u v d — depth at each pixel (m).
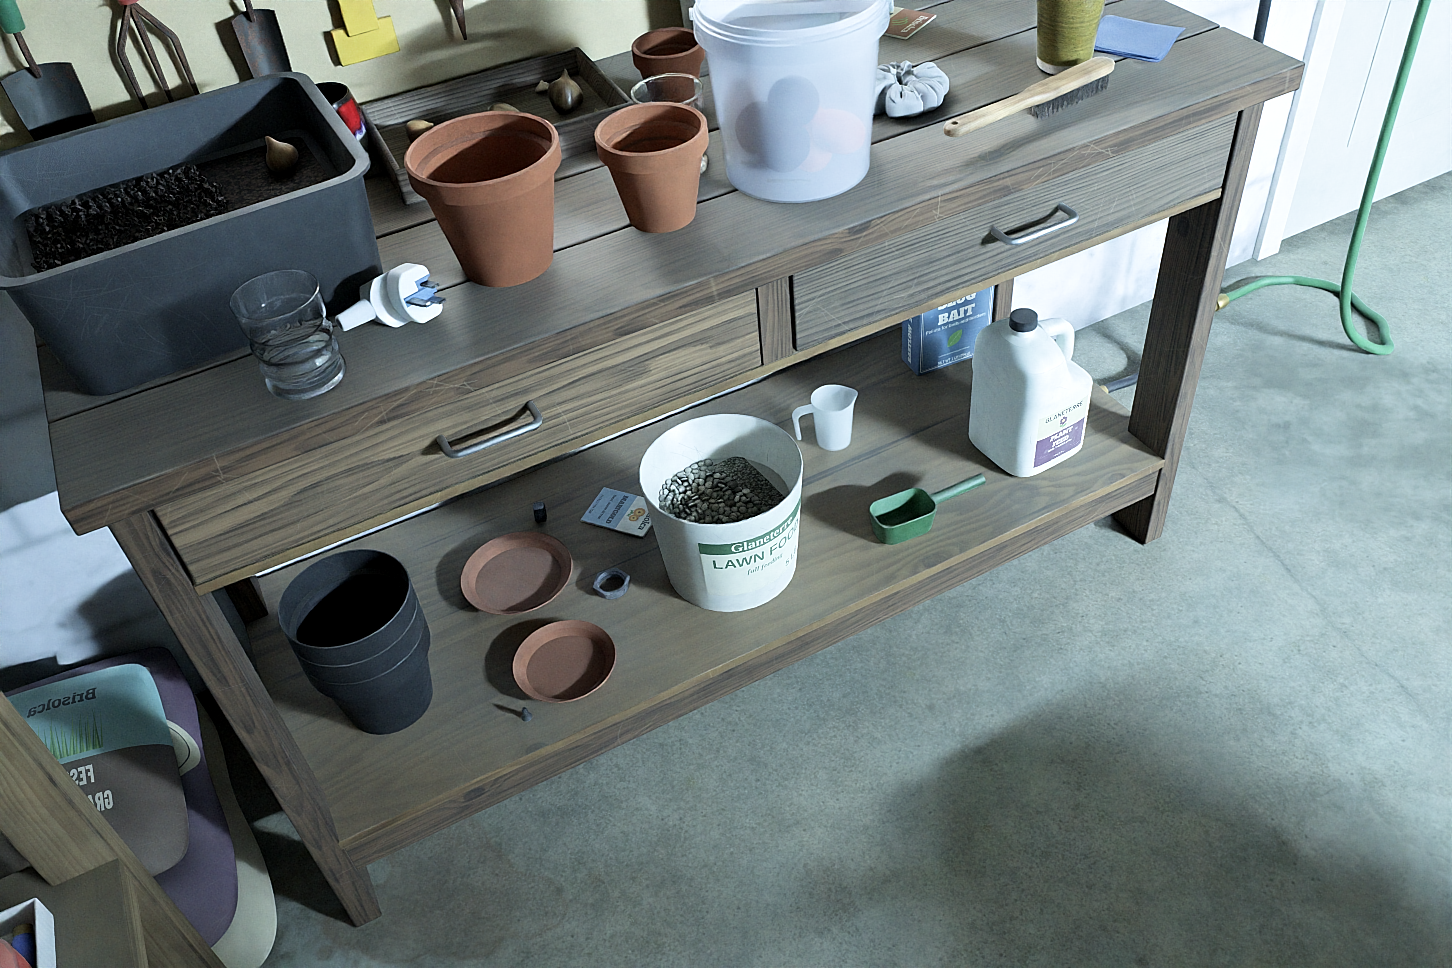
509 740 1.650
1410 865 1.625
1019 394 1.822
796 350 1.419
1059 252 1.536
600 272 1.274
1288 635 1.918
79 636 1.840
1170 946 1.572
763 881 1.685
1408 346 2.409
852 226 1.302
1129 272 2.503
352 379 1.172
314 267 1.204
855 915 1.638
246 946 1.597
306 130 1.371
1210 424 2.291
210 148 1.345
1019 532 1.872
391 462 1.242
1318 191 2.648
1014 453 1.903
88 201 1.286
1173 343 1.817
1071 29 1.459
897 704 1.883
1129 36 1.573
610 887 1.697
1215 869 1.644
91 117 1.385
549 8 1.581
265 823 1.819
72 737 1.594
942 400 2.096
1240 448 2.236
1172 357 1.831
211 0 1.391
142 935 1.173
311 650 1.512
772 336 1.391
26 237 1.252
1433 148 2.755
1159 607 1.980
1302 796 1.712
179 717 1.739
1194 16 1.608
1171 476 1.986
